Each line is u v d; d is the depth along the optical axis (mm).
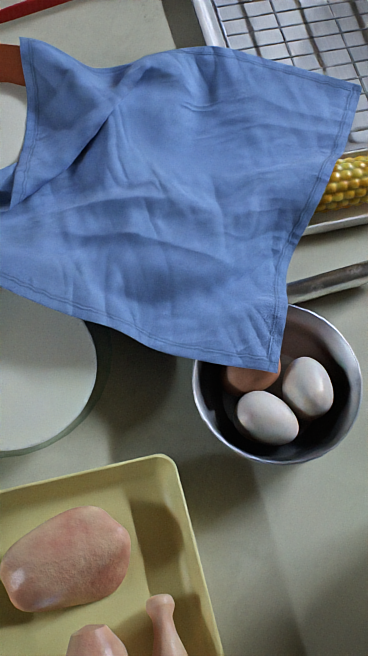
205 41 869
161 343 706
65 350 716
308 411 698
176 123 821
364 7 919
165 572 674
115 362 745
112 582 659
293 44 894
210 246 722
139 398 733
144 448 716
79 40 884
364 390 746
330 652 660
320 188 771
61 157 790
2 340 717
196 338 706
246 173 785
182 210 735
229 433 711
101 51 880
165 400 734
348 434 730
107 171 771
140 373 742
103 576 652
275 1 916
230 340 705
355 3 921
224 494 704
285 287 756
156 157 805
